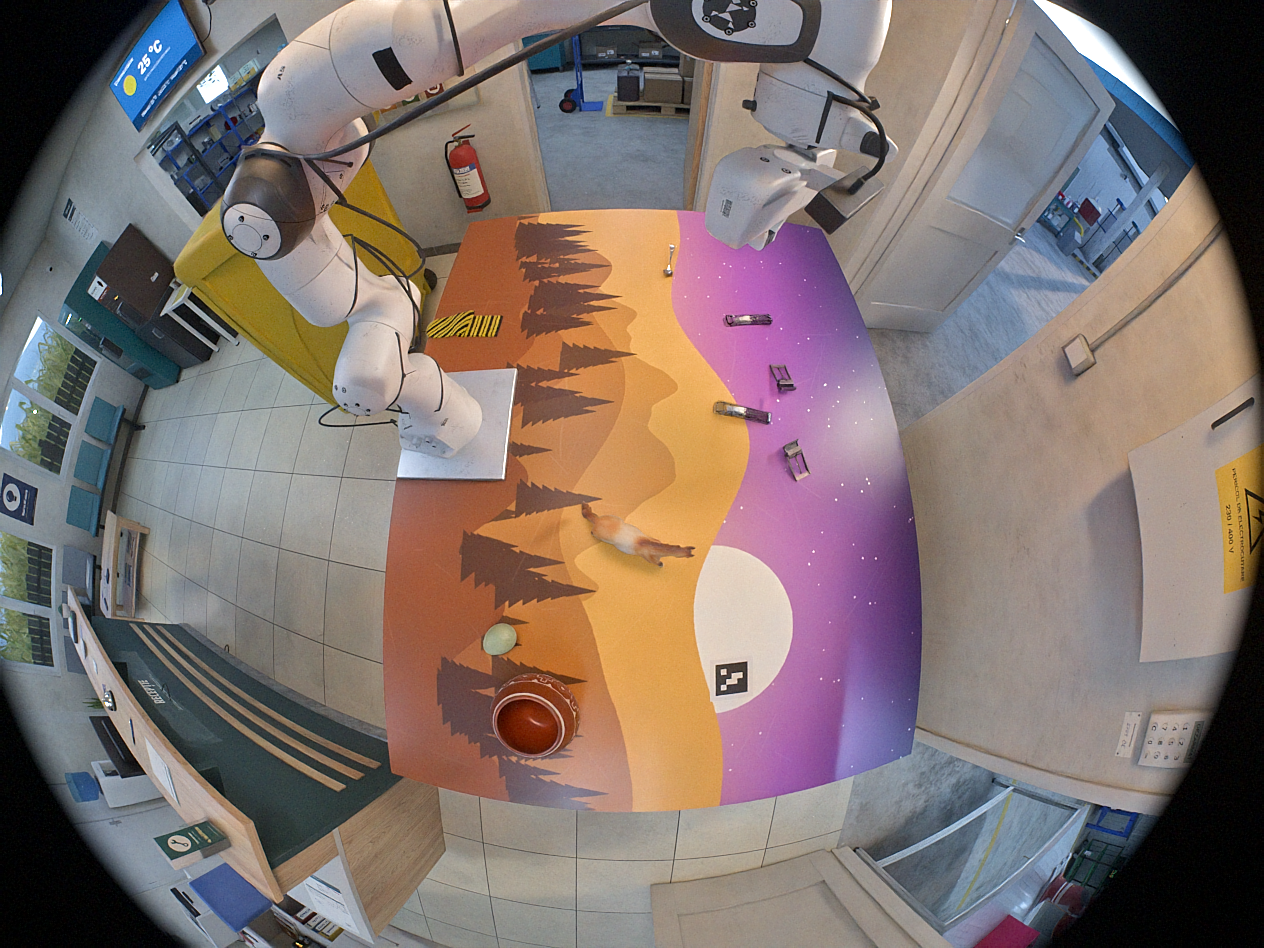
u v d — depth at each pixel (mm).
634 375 865
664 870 984
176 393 1977
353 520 1556
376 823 676
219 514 1570
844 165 1234
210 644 1229
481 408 831
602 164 2431
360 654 1346
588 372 871
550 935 793
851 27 87
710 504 764
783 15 93
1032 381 536
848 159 1185
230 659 1204
